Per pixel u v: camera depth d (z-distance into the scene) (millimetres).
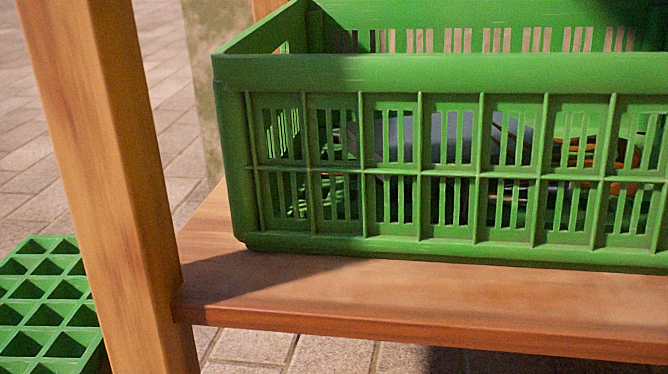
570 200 544
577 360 704
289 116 468
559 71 410
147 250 434
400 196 480
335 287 477
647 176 436
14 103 1750
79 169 408
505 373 692
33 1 362
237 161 486
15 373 683
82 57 372
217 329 788
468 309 444
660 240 454
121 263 436
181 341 494
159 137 1438
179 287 487
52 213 1111
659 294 448
